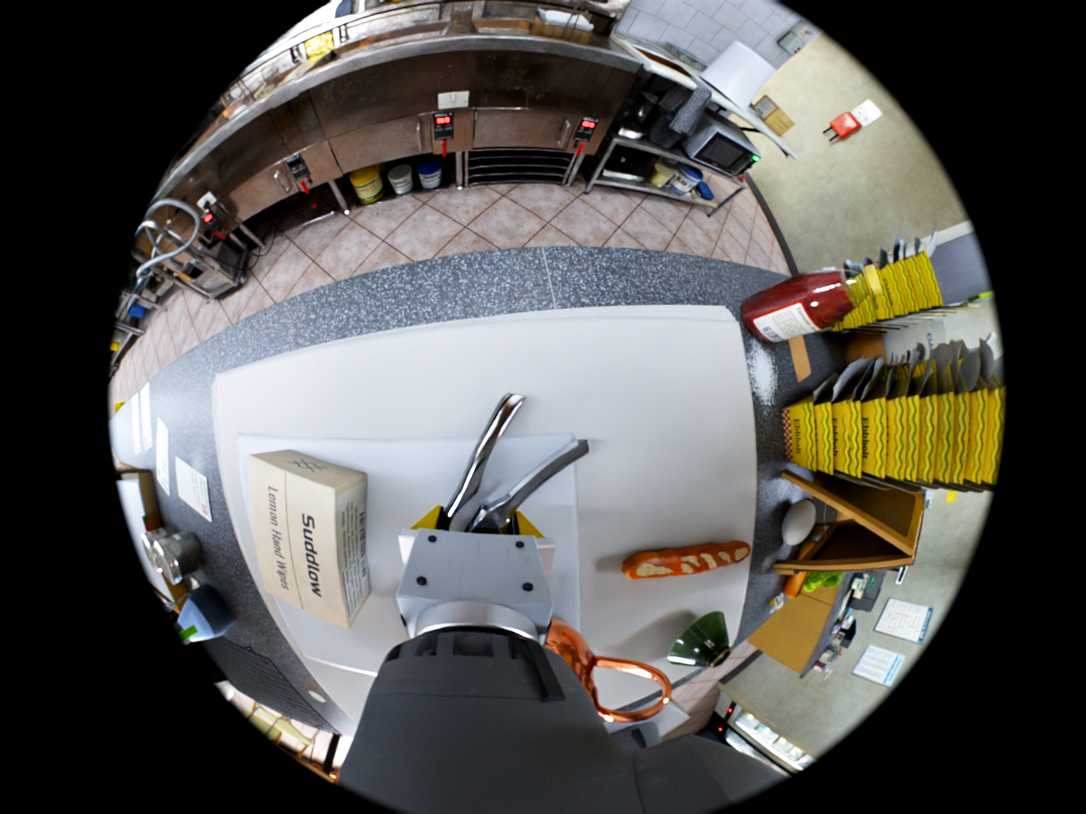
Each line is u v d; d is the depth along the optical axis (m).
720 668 1.364
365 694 0.160
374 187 0.935
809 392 0.432
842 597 0.582
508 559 0.150
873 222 0.842
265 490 0.133
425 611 0.101
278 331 0.207
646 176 1.253
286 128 0.297
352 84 0.306
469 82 0.508
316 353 0.216
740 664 1.427
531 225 1.242
